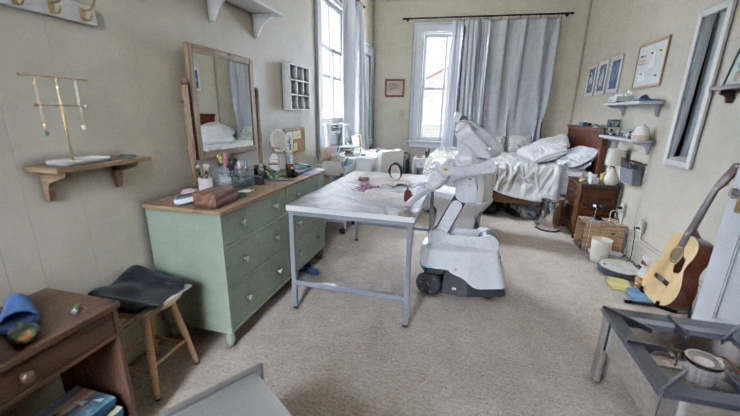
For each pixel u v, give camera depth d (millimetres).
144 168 1830
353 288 2226
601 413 1596
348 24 4363
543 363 1909
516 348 2026
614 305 2516
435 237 2614
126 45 1675
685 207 2639
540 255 3383
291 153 2862
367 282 2762
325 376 1776
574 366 1892
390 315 2322
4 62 1239
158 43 1847
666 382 1245
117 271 1731
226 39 2362
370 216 2047
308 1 3494
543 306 2479
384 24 5839
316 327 2174
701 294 2014
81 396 1336
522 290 2698
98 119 1577
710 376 1372
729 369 1597
